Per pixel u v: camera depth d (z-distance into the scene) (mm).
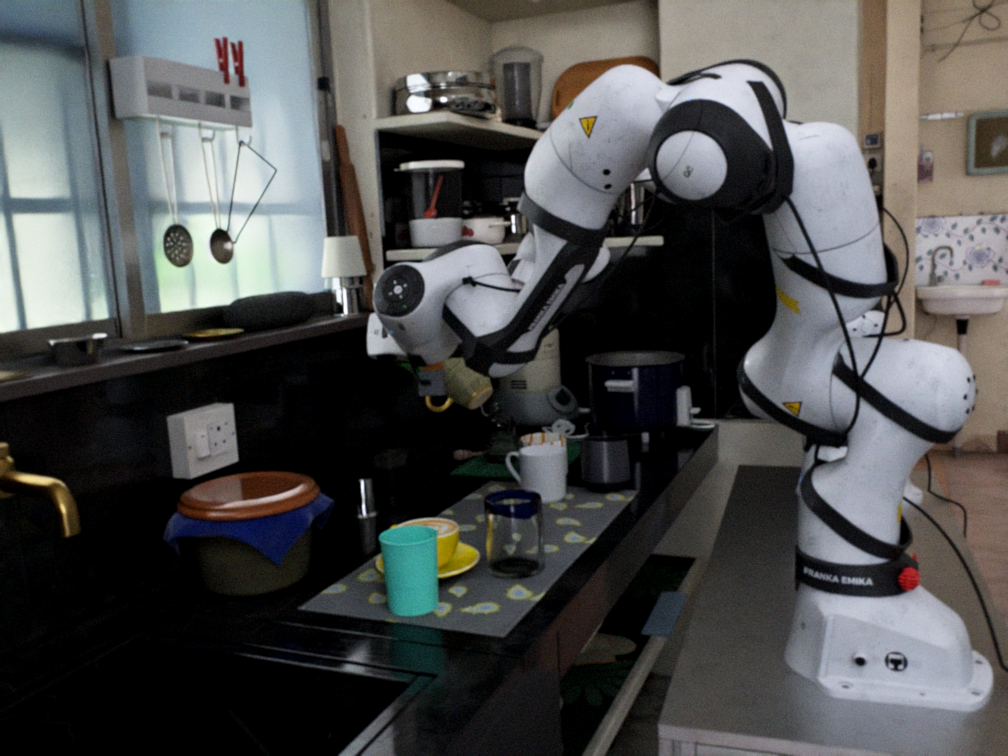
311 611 1189
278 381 1571
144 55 1317
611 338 2391
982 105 4545
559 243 1021
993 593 3014
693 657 1108
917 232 4750
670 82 969
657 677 2339
